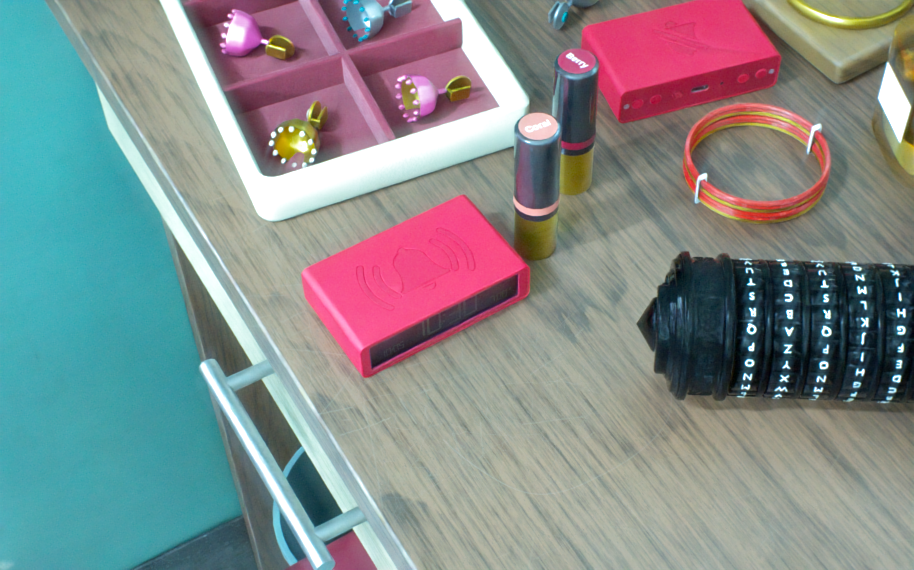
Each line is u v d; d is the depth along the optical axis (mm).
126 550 1237
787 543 538
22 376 1024
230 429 1153
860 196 652
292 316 615
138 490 1187
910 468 558
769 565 532
